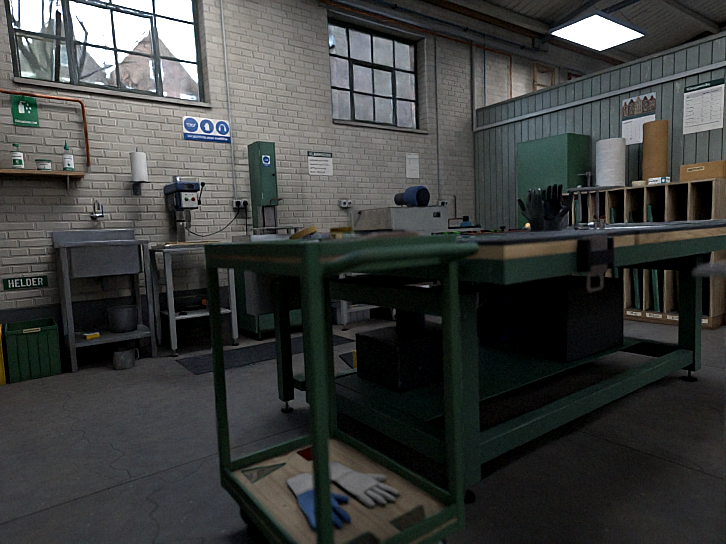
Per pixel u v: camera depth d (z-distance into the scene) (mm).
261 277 2299
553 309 2402
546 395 2441
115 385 2948
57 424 2360
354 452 1557
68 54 3747
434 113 5879
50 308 3611
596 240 1296
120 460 1935
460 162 6190
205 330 4307
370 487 1306
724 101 4133
